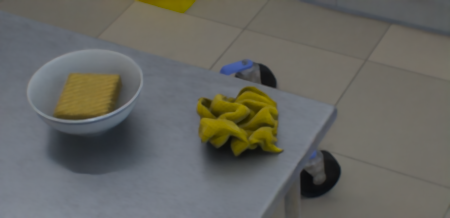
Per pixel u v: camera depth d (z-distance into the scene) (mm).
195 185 1469
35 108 1508
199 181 1475
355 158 2531
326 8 3054
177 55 2919
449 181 2447
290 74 2814
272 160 1499
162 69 1692
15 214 1448
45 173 1511
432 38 2899
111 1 3162
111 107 1548
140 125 1582
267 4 3092
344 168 2505
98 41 1767
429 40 2893
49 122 1505
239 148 1489
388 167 2498
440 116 2634
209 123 1484
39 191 1481
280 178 1468
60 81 1613
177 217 1421
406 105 2677
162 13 3092
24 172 1516
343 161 2525
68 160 1530
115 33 3025
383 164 2507
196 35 2990
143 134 1565
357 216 2376
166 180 1481
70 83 1583
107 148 1545
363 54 2863
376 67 2812
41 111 1555
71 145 1556
